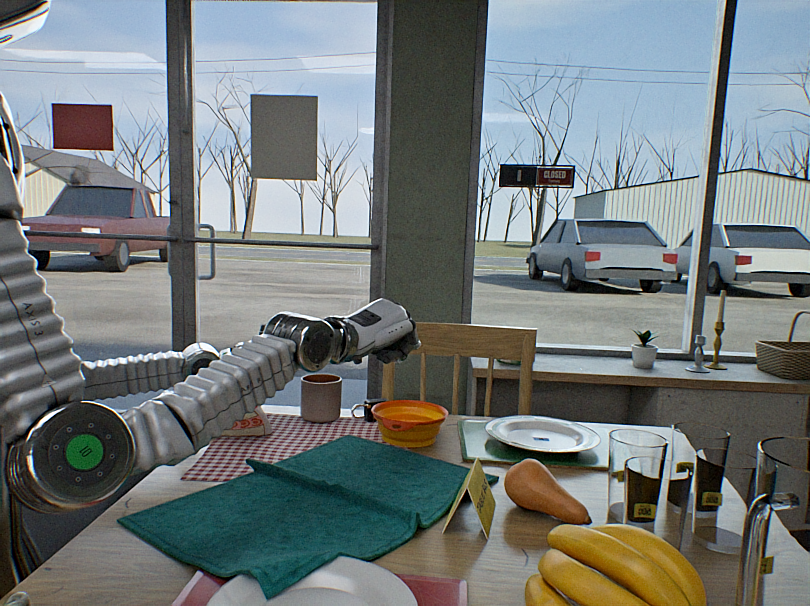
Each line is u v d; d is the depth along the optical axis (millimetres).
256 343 749
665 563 599
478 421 1258
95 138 2900
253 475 959
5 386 549
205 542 759
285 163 2853
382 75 2754
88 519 2414
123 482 579
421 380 1587
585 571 594
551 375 2439
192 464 1009
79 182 2932
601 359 2719
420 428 1093
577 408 2803
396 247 2777
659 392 2431
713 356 2756
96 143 2902
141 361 1056
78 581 678
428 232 2759
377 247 2810
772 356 2514
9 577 769
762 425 2420
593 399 2793
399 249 2778
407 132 2709
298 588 658
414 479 963
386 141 2720
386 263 2790
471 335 1582
